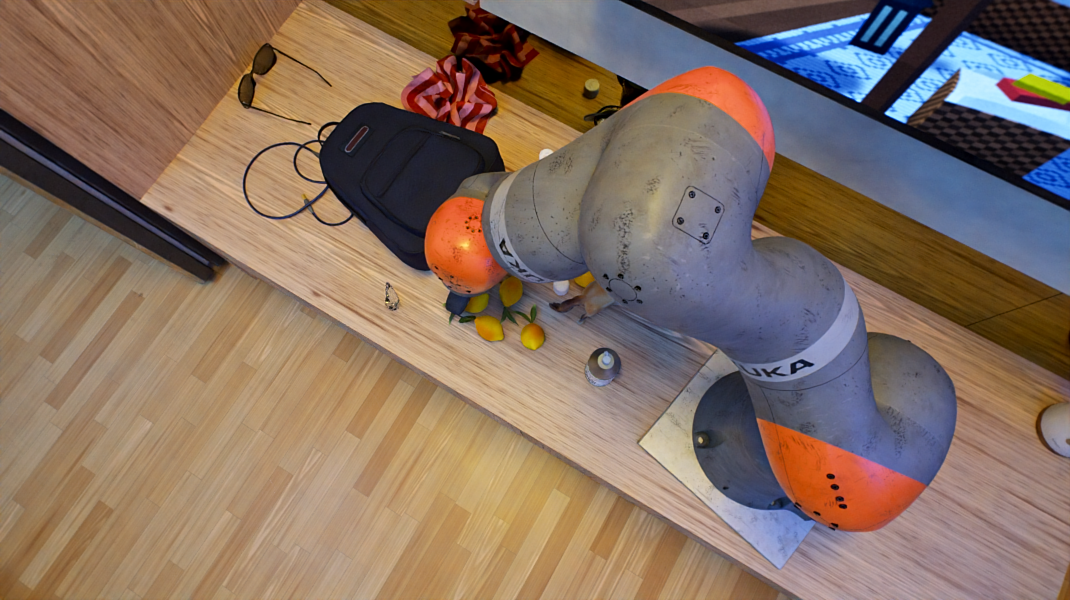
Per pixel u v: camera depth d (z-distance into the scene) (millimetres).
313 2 1365
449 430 1638
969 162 656
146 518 1591
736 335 537
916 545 1050
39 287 1762
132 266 1775
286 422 1650
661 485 1082
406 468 1614
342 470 1615
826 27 605
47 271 1775
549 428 1111
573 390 1129
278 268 1200
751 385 655
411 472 1611
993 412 1107
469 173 1087
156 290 1755
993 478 1077
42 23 917
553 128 1273
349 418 1651
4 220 1820
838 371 589
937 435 661
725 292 492
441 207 835
